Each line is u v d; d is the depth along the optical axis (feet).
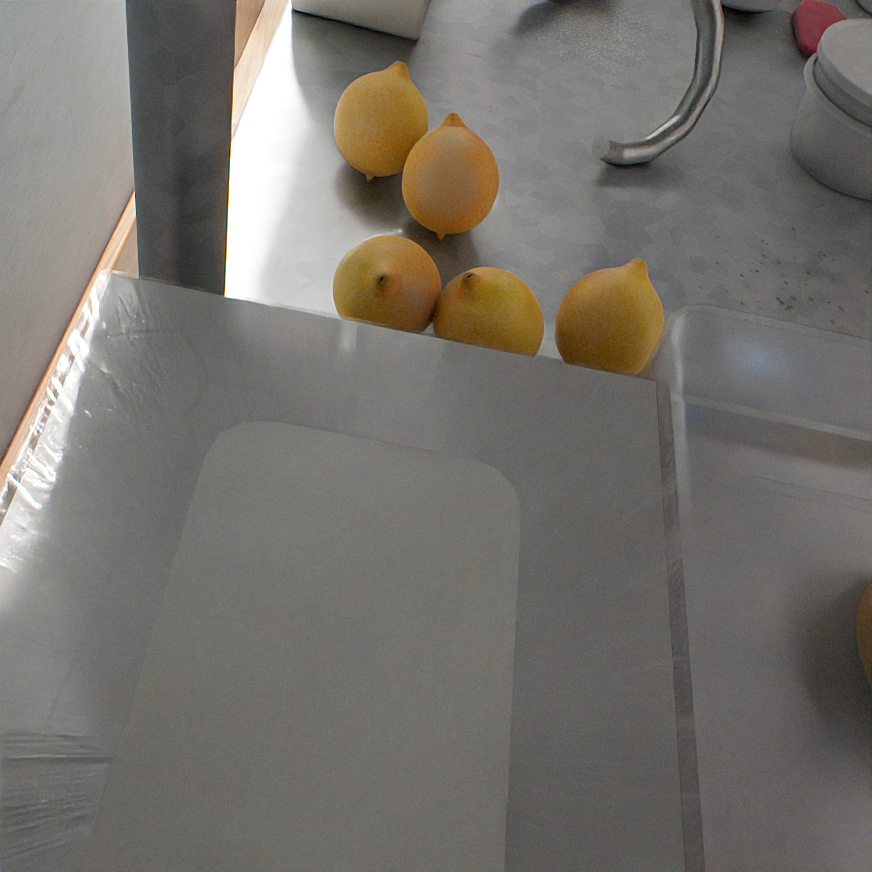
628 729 1.087
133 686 1.015
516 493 1.257
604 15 2.967
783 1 3.243
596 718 1.088
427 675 1.084
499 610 1.150
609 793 1.039
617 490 1.288
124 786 0.956
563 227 2.319
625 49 2.868
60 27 2.279
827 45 2.505
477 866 0.972
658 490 1.301
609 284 1.900
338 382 1.312
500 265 2.197
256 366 1.303
